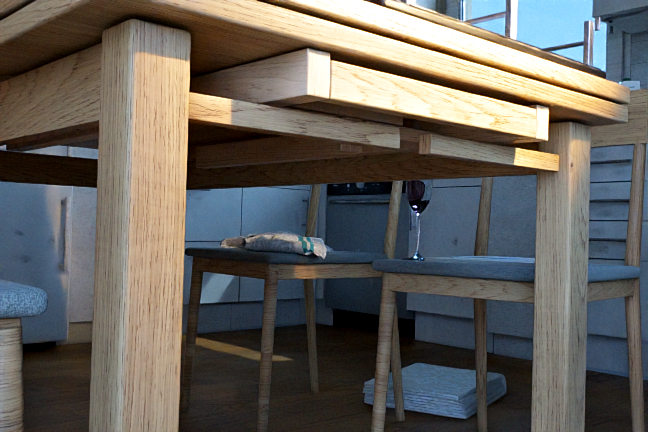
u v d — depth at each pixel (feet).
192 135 5.436
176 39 2.096
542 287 3.646
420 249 11.334
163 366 2.074
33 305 2.037
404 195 11.652
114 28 2.080
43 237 9.567
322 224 13.046
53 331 9.661
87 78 2.360
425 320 11.487
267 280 5.765
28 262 9.439
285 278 5.858
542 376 3.630
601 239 8.996
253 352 10.071
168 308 2.084
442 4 13.755
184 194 2.118
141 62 2.024
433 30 2.653
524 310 9.931
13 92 2.867
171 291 2.090
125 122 2.011
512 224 10.116
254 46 2.344
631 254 5.211
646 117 5.282
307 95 2.314
